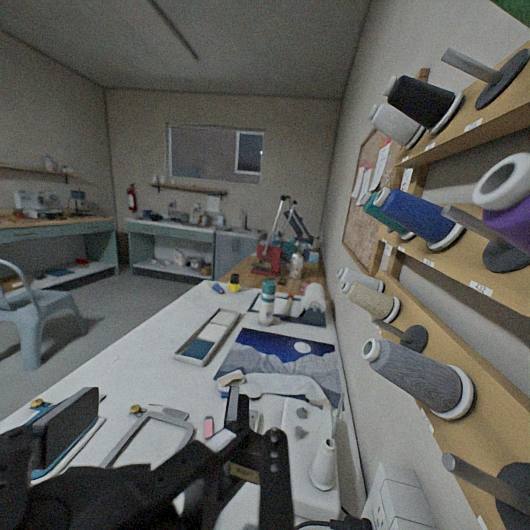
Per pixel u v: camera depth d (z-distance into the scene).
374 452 0.410
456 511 0.214
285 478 0.084
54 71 2.797
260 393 0.583
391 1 0.865
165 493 0.072
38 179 2.803
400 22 0.687
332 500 0.353
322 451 0.355
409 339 0.255
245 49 2.183
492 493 0.112
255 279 1.484
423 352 0.238
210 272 3.497
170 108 3.352
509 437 0.141
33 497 0.075
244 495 0.387
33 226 2.342
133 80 3.100
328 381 0.659
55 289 2.717
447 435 0.175
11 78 2.431
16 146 2.554
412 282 0.366
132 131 3.543
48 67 2.732
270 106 3.117
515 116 0.167
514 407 0.146
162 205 3.789
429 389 0.171
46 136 2.817
